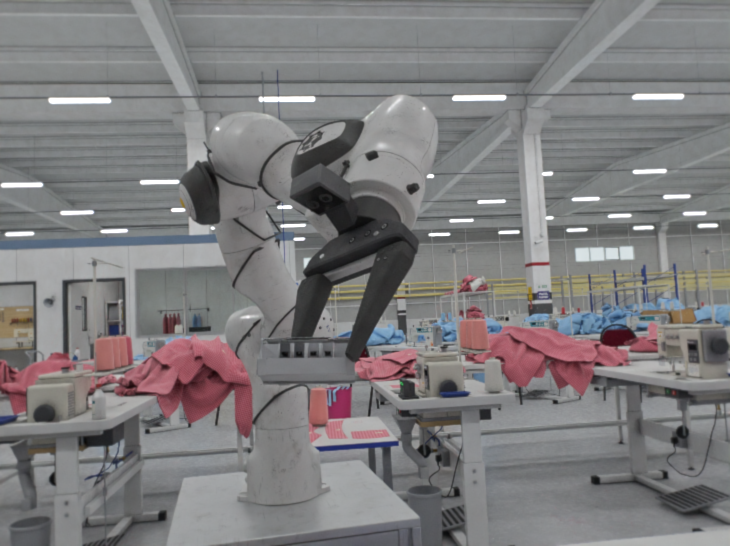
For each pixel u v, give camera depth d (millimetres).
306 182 562
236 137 885
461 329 3211
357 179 611
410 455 2932
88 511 2683
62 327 11066
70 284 11246
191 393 3713
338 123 705
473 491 2769
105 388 3720
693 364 3057
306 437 1212
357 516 1065
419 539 1041
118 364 2893
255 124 883
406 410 2833
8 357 14533
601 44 12523
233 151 889
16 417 2671
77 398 2764
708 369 3004
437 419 2916
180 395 3629
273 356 513
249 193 1043
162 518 3566
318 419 2467
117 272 11251
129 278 11266
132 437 3598
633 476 3903
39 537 2644
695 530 2887
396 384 3392
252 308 1256
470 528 2754
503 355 4039
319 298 590
